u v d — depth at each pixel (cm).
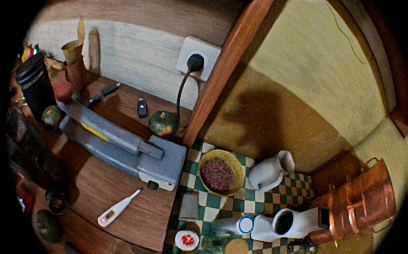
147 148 21.3
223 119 46.1
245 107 41.2
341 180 47.3
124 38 27.4
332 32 18.8
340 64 23.7
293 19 20.5
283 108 39.0
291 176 63.3
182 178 42.9
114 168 23.7
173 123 32.6
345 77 25.6
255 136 50.0
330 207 30.2
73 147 20.6
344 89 28.3
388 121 24.7
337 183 49.2
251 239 36.0
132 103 36.0
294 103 36.8
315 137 45.6
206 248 30.2
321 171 64.1
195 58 25.5
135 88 40.0
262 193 50.4
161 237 19.3
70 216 12.0
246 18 11.4
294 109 38.4
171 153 23.9
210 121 47.6
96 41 27.0
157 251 17.2
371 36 11.9
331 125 39.6
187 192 38.9
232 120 45.9
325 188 55.8
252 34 12.6
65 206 11.9
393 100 18.7
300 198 55.8
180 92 21.7
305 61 27.0
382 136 27.9
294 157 57.1
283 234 25.4
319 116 38.1
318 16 17.6
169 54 30.9
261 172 46.2
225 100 40.5
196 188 42.6
